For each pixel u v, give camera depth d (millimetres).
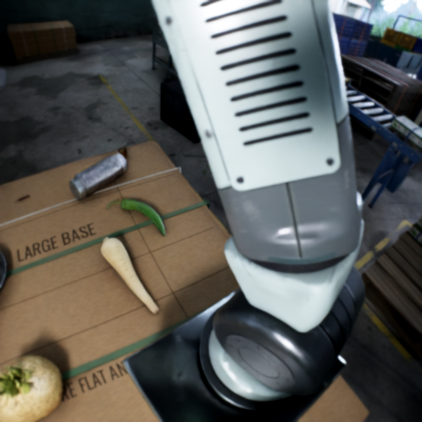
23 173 2015
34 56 4053
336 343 193
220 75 106
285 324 185
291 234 144
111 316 591
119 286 648
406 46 5532
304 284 151
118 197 857
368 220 2126
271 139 119
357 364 1290
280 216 142
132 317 599
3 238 682
